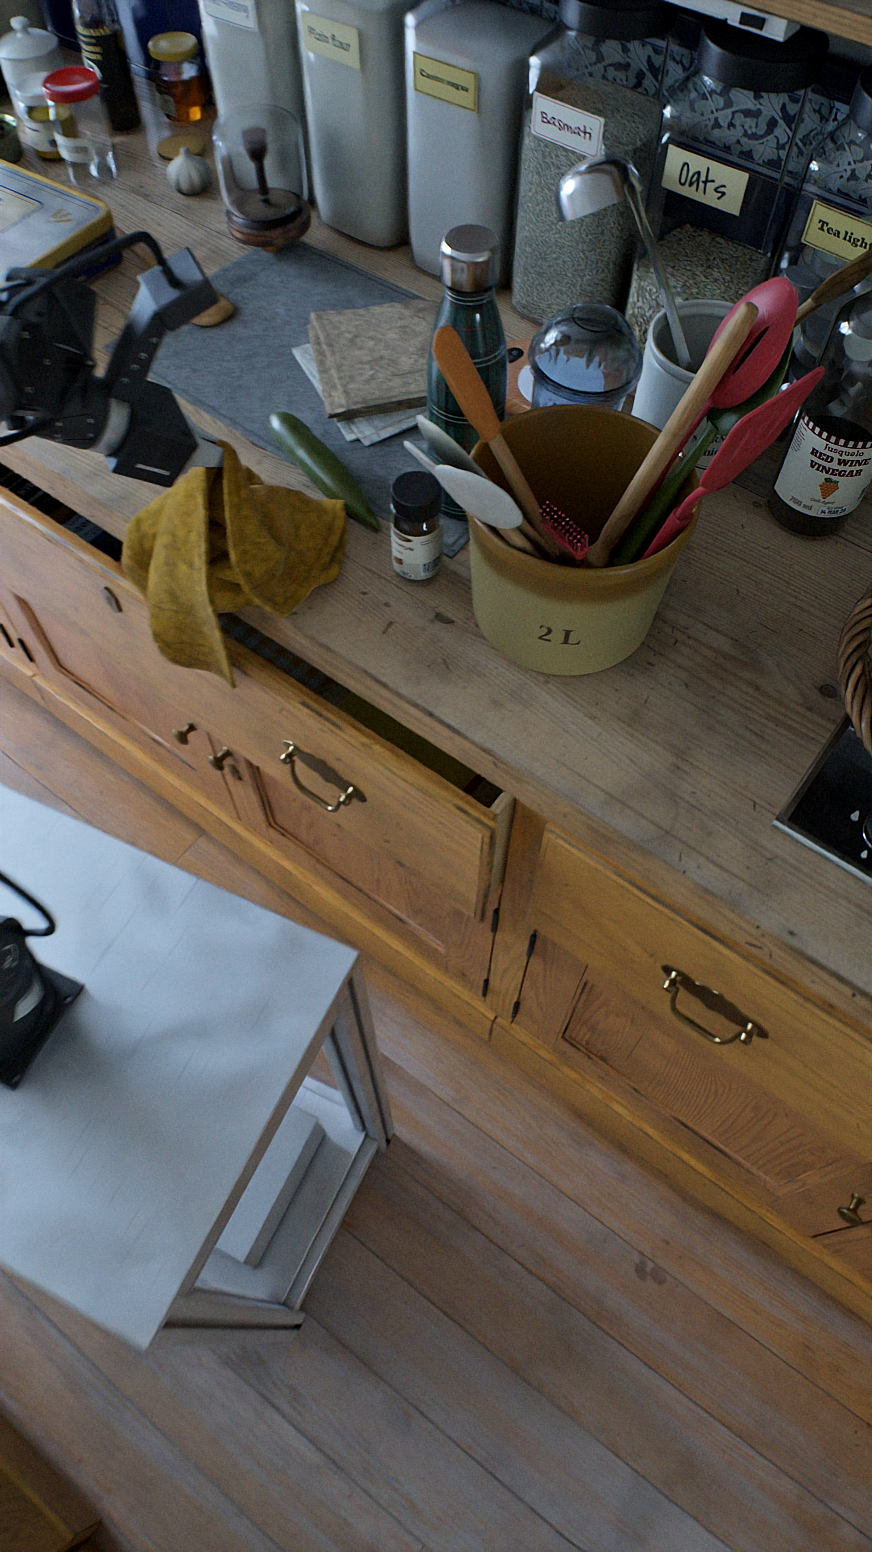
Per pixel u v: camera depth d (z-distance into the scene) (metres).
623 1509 1.272
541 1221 1.452
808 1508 1.270
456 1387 1.344
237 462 0.830
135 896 0.822
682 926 0.843
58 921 0.810
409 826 0.990
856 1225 1.081
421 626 0.889
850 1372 1.351
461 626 0.889
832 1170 1.097
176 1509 1.269
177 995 0.780
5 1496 1.140
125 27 1.345
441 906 1.313
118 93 1.264
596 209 0.862
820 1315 1.387
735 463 0.661
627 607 0.782
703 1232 1.444
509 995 1.371
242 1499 1.276
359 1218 1.453
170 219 1.210
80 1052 0.757
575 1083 1.438
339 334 1.056
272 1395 1.337
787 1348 1.366
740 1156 1.280
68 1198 0.704
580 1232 1.444
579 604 0.765
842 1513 1.267
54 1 1.391
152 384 0.778
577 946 1.025
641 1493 1.281
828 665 0.870
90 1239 0.691
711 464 0.633
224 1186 0.709
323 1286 1.407
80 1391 1.337
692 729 0.836
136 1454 1.300
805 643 0.882
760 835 0.786
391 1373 1.352
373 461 0.991
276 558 0.865
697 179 0.861
